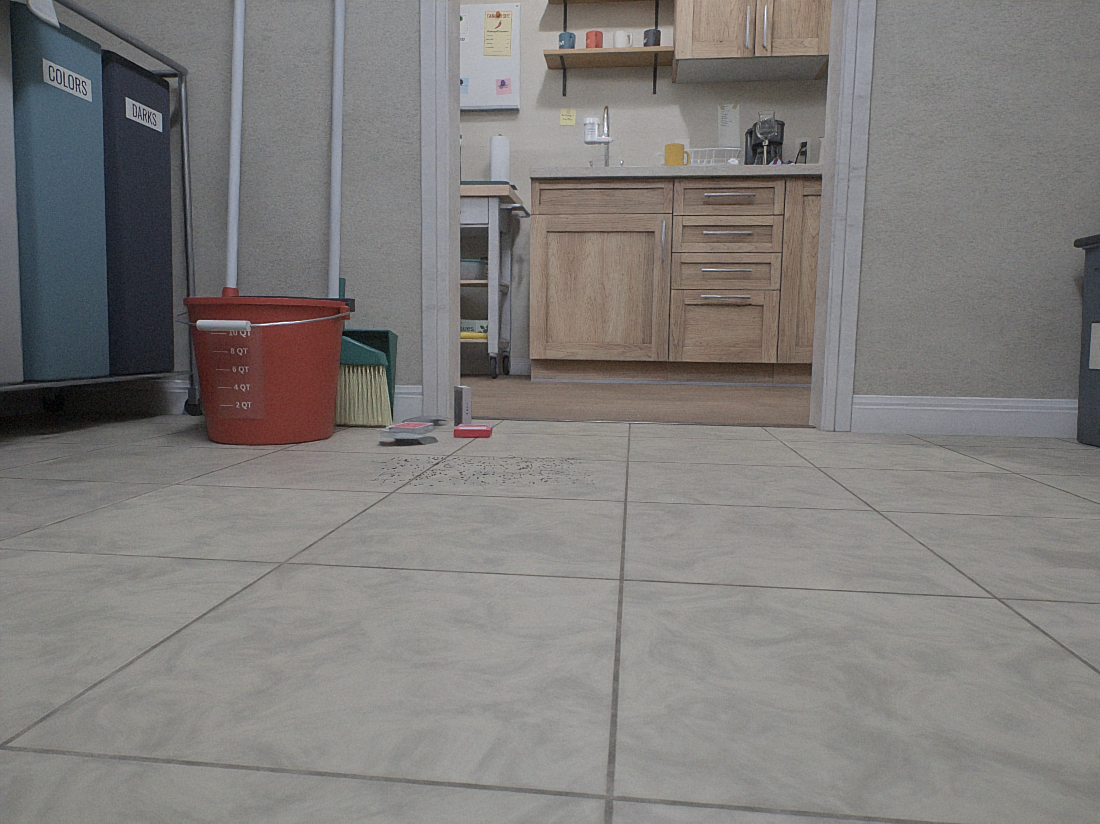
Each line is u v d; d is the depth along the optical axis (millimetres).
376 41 1696
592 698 430
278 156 1752
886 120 1593
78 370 1454
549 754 372
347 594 595
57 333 1397
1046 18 1537
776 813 328
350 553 705
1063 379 1612
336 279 1637
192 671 457
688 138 3607
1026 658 492
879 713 417
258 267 1788
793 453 1347
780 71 3407
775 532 801
